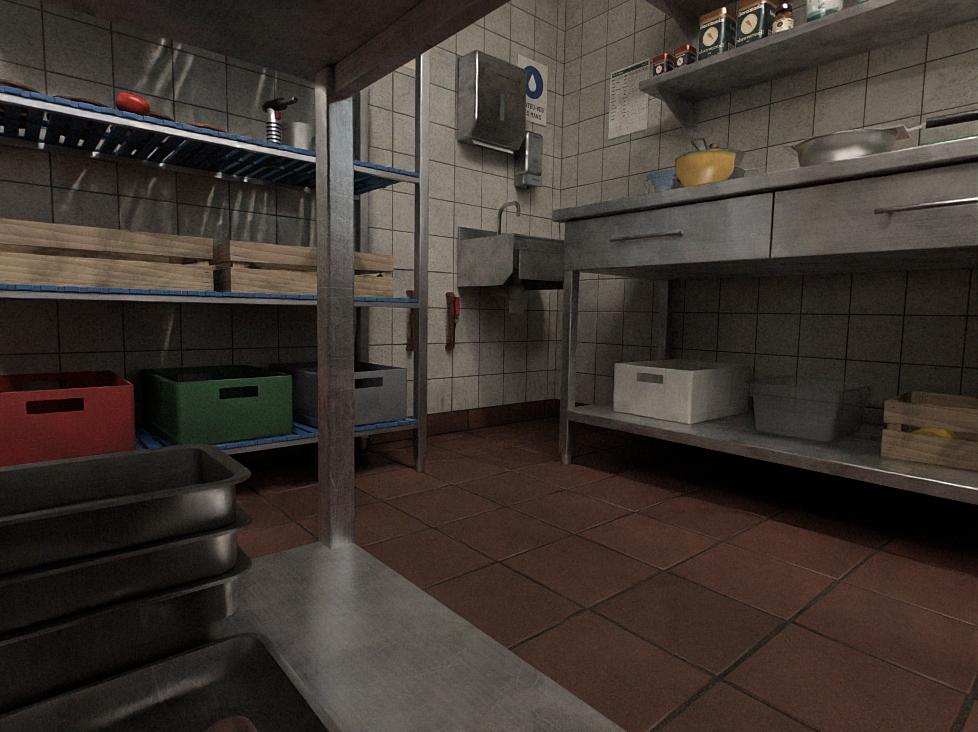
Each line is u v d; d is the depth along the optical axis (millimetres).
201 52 1774
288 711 444
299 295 1586
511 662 550
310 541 1318
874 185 1266
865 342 1876
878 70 1820
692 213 1599
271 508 1530
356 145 2121
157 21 643
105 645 456
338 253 775
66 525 433
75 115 1241
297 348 2042
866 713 781
